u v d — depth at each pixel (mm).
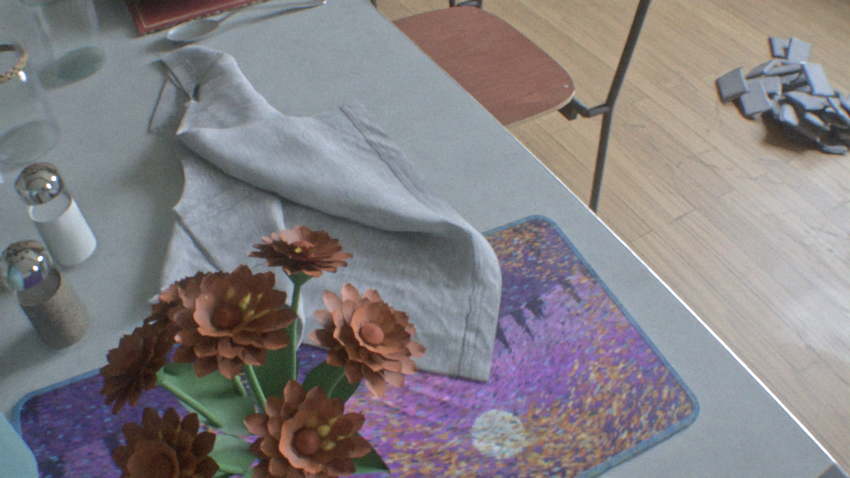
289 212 522
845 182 1656
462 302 461
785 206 1590
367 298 231
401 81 647
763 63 1970
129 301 465
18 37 722
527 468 383
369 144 578
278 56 678
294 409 198
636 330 448
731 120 1823
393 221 496
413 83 644
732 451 389
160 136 590
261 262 480
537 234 508
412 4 2240
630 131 1778
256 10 746
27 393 410
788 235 1523
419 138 587
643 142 1747
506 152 575
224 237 498
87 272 482
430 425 401
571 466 383
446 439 395
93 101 629
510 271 483
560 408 409
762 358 1291
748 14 2261
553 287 473
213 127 575
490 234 508
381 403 411
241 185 537
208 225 505
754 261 1467
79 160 569
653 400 412
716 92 1915
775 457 385
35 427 394
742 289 1412
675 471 381
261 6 724
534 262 489
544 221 517
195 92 632
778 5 2324
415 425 401
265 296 214
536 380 423
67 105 626
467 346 437
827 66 2046
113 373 233
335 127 594
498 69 1181
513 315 457
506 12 2209
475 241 481
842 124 1695
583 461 385
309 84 643
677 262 1464
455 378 424
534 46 1232
